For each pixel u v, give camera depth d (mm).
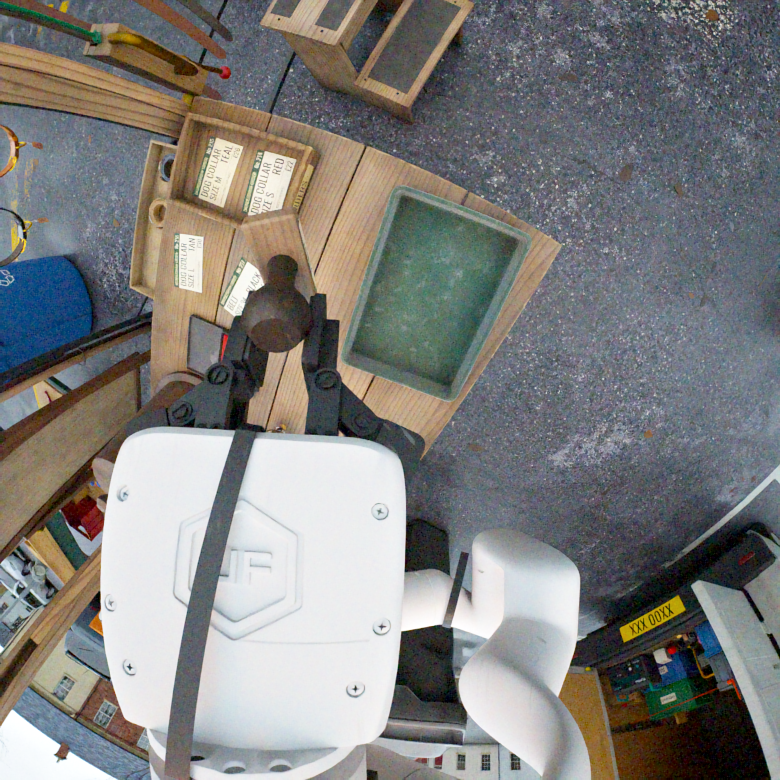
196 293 442
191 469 83
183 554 72
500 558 315
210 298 444
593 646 1685
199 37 534
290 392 503
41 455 695
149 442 84
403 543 88
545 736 115
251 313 110
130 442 83
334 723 59
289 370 483
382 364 442
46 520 736
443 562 1547
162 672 56
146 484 79
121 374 952
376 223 366
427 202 337
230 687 58
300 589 75
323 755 53
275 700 59
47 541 1222
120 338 909
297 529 82
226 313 452
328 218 370
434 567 1480
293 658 65
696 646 1289
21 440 597
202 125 317
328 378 122
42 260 1127
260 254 136
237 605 69
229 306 444
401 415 492
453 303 395
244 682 59
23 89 118
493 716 165
